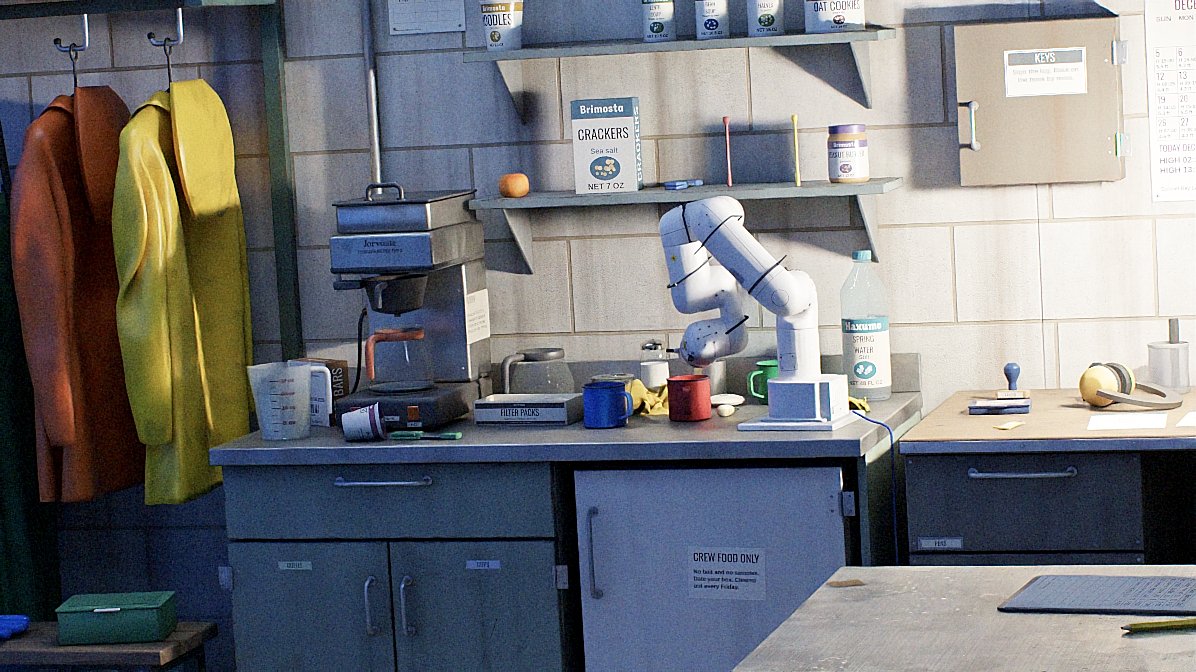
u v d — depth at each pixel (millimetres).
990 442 5442
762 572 5663
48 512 6545
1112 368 5783
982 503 5493
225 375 6421
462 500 5805
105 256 6383
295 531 5909
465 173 6379
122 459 6392
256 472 5918
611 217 6301
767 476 5639
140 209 6036
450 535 5820
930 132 6095
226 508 5945
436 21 6354
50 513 6549
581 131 6150
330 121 6450
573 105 6148
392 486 5842
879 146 6127
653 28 6088
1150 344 5899
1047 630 3749
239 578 5954
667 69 6232
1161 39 5942
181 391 6146
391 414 5973
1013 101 5954
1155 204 5986
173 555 6669
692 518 5689
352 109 6433
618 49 6049
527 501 5768
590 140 6148
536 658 5800
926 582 4108
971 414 5751
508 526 5785
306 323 6518
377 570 5870
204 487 6251
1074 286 6050
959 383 6137
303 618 5926
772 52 6166
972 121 5943
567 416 5937
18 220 6103
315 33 6437
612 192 6142
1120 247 6015
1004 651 3642
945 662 3600
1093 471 5430
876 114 6121
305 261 6503
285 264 6484
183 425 6150
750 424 5710
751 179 6209
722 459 5775
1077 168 5935
